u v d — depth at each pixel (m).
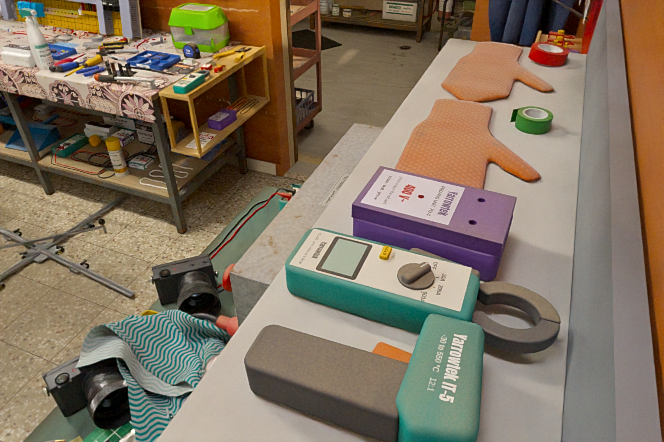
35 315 2.113
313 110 3.239
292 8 2.961
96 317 2.101
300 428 0.332
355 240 0.434
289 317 0.408
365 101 3.763
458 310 0.370
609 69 0.559
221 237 1.184
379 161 0.600
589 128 0.587
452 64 0.848
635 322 0.272
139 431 0.756
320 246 0.428
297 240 0.704
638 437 0.220
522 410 0.341
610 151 0.416
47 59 2.232
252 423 0.335
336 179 0.827
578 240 0.460
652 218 0.330
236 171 2.999
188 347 0.899
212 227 2.574
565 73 0.812
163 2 2.600
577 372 0.328
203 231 2.549
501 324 0.400
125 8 2.472
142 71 2.235
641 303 0.283
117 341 0.843
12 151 2.778
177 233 2.538
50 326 2.065
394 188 0.474
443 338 0.336
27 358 1.939
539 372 0.365
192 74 2.119
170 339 0.902
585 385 0.299
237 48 2.466
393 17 4.887
